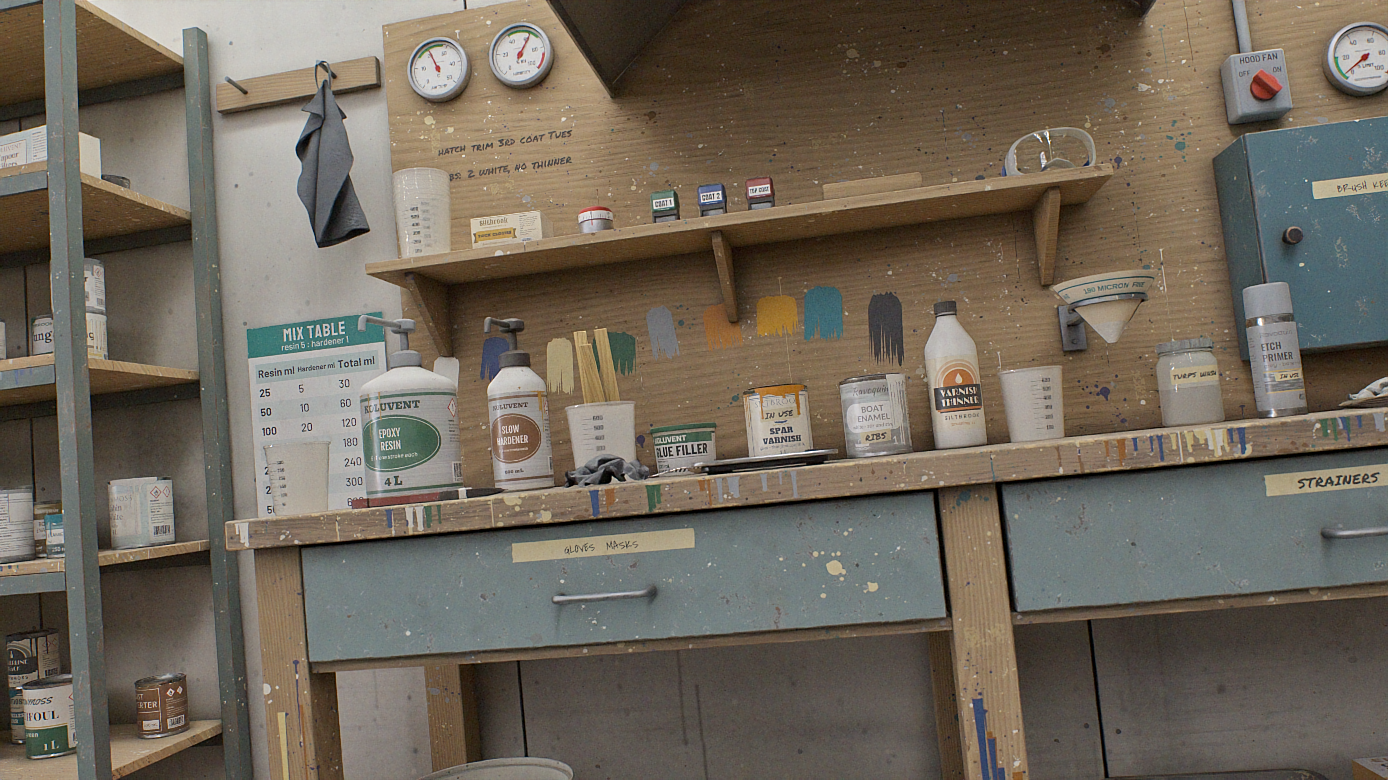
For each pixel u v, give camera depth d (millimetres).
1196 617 1655
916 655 1723
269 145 1977
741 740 1761
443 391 1569
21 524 1640
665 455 1630
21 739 1826
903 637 1728
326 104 1880
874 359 1740
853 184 1615
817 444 1747
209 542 1898
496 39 1863
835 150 1773
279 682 1285
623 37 1744
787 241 1777
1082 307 1437
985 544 1158
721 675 1773
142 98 2031
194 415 1968
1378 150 1498
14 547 1624
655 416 1795
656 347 1802
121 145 2032
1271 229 1516
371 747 1868
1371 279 1489
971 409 1569
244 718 1888
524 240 1718
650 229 1636
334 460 1909
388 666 1274
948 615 1183
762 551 1190
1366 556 1085
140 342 1997
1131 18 1706
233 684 1871
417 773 1851
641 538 1213
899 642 1729
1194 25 1688
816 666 1748
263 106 1976
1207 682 1646
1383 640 1607
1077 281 1412
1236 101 1625
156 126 2021
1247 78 1620
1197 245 1667
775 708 1755
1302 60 1657
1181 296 1666
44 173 1584
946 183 1739
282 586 1293
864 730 1729
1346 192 1502
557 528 1231
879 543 1169
